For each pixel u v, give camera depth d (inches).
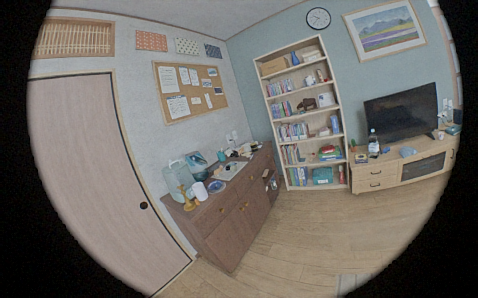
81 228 10.80
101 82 25.53
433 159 20.87
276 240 34.28
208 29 63.03
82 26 20.66
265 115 75.51
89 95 22.36
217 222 26.36
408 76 35.12
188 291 16.37
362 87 48.16
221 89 67.74
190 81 52.44
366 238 20.67
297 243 30.42
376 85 44.47
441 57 22.83
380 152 36.92
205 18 53.20
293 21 59.06
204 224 23.47
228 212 30.25
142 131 33.12
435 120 23.75
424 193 18.90
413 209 17.81
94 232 12.85
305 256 24.51
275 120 60.47
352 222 29.06
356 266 14.28
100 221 15.52
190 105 50.02
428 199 15.89
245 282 20.00
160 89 40.68
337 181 50.82
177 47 49.10
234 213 31.79
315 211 41.91
